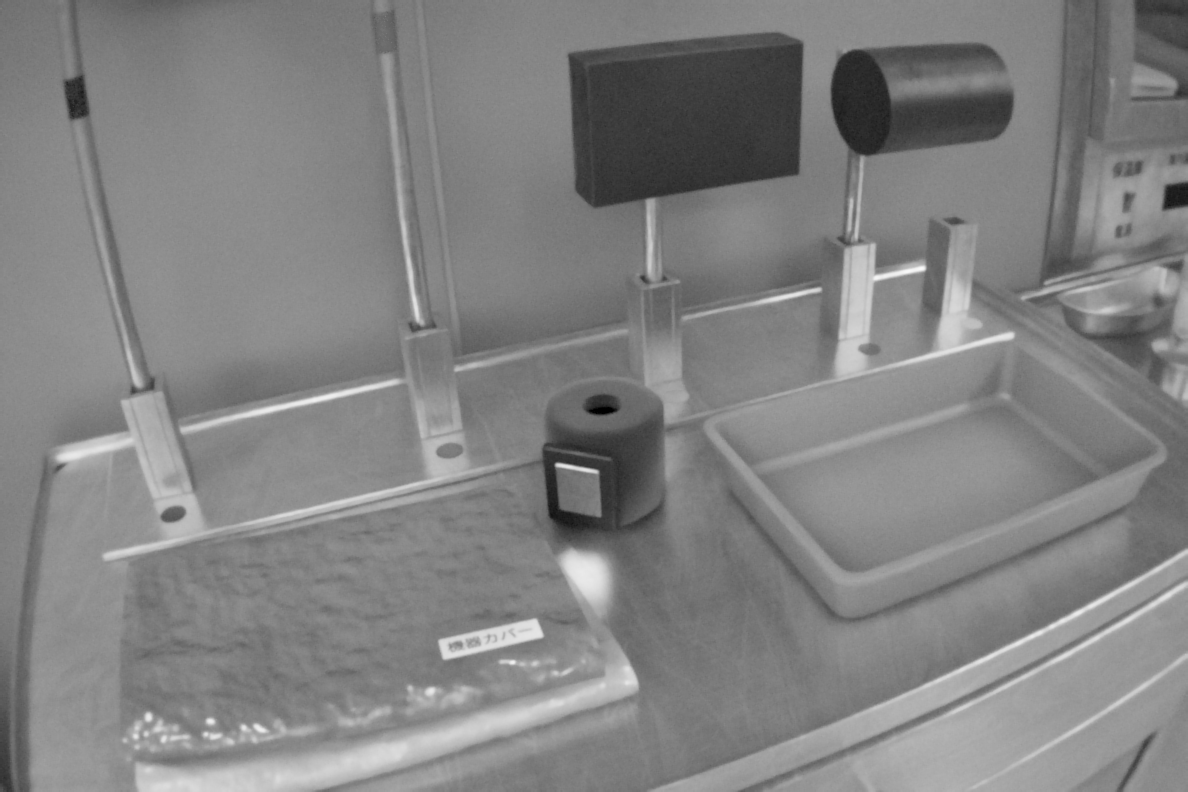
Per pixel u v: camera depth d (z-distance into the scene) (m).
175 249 0.791
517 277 0.921
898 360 0.851
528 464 0.756
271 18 0.736
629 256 0.953
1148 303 1.164
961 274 0.907
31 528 0.677
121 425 0.840
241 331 0.846
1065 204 1.128
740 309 0.968
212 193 0.783
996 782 0.621
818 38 0.917
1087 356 0.842
